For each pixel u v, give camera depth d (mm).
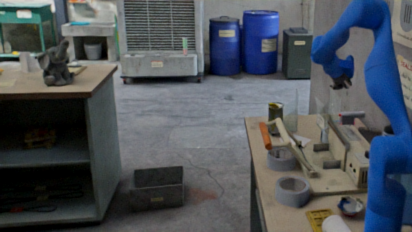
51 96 2083
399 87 980
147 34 5191
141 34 5178
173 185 2552
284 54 5862
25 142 2457
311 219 1128
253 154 1530
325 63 1447
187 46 5345
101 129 2390
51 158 2266
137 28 5162
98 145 2324
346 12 1142
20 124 2659
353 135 1481
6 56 6131
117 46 6543
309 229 1098
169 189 2555
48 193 2569
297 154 1319
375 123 1763
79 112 2701
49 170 2779
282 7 7173
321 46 1327
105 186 2456
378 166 902
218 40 5633
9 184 2659
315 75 2811
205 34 7081
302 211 1179
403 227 1118
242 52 5997
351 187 1284
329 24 2448
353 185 1296
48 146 2370
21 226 2328
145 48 5236
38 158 2261
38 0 6487
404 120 941
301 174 1391
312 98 2909
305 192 1204
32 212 2369
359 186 1272
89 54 6430
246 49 5878
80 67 2522
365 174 1263
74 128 2686
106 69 2549
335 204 1219
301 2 7204
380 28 1097
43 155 2298
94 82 2263
